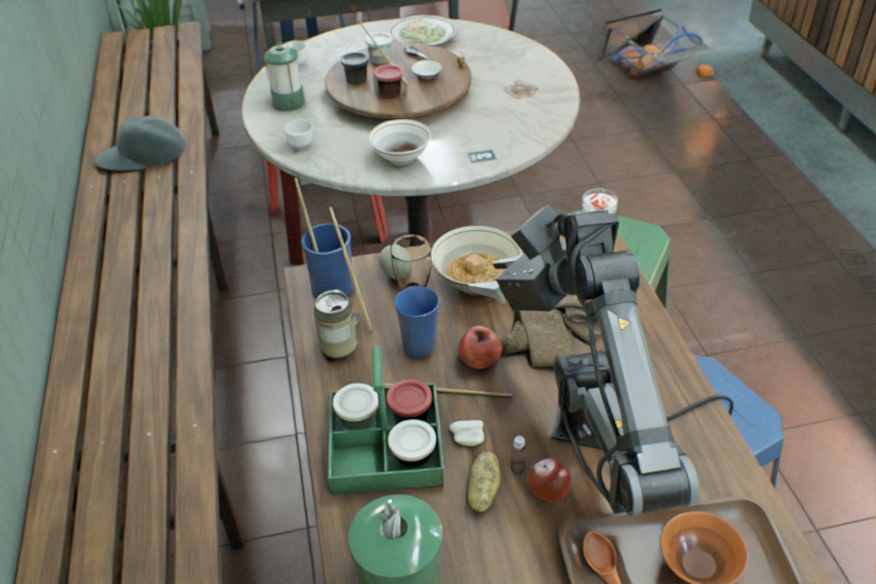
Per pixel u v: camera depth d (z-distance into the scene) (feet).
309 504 7.133
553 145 6.602
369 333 5.113
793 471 7.254
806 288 8.929
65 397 6.112
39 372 6.162
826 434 7.532
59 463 5.685
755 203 10.031
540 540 4.060
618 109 11.667
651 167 10.627
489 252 5.483
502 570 3.951
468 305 5.271
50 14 8.206
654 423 3.434
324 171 6.386
